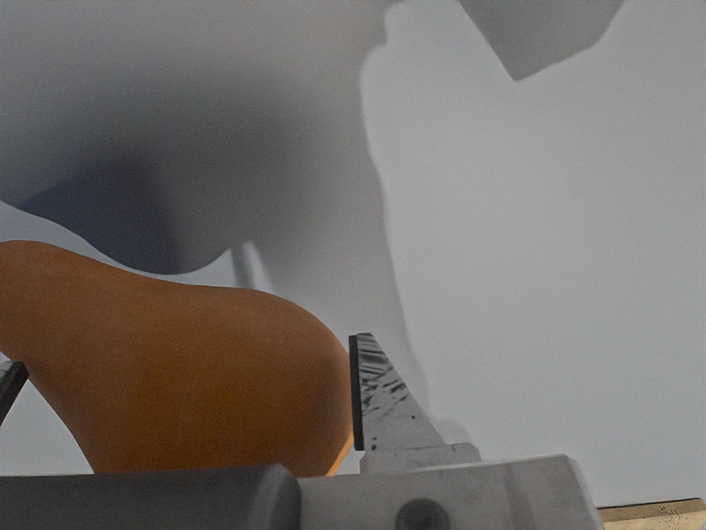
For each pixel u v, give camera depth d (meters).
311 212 0.220
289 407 0.109
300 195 0.216
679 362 0.289
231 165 0.207
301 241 0.225
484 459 0.301
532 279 0.250
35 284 0.131
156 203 0.209
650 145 0.226
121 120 0.193
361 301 0.242
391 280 0.239
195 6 0.180
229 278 0.228
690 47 0.208
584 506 0.058
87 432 0.115
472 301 0.250
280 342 0.115
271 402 0.108
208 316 0.117
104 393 0.112
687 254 0.256
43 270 0.134
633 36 0.204
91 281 0.132
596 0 0.196
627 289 0.260
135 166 0.202
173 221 0.214
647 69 0.211
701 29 0.205
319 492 0.063
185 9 0.179
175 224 0.214
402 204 0.224
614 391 0.292
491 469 0.064
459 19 0.193
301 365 0.115
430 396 0.273
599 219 0.240
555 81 0.208
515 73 0.205
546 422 0.295
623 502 0.343
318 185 0.215
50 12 0.173
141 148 0.199
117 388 0.111
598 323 0.267
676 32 0.205
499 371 0.272
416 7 0.189
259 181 0.211
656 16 0.201
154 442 0.105
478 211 0.230
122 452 0.107
